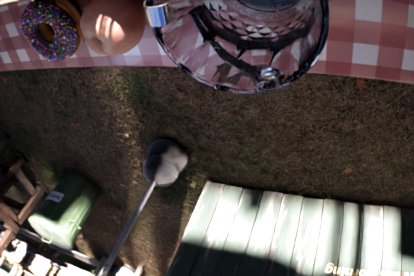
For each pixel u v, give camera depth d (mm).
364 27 297
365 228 1603
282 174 1836
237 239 1726
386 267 1397
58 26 377
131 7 329
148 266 3835
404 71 310
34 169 3036
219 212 1883
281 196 1887
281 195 1893
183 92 1659
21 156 2883
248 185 2010
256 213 1832
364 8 282
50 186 3153
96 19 317
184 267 1650
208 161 1954
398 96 1227
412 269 1333
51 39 421
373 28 293
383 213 1645
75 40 400
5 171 2721
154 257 3517
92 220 3353
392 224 1573
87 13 324
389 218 1607
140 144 2089
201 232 1800
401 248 1448
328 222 1689
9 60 534
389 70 317
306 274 1491
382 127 1366
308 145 1608
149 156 1878
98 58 458
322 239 1619
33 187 3089
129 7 327
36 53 495
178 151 1907
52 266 4144
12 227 2671
